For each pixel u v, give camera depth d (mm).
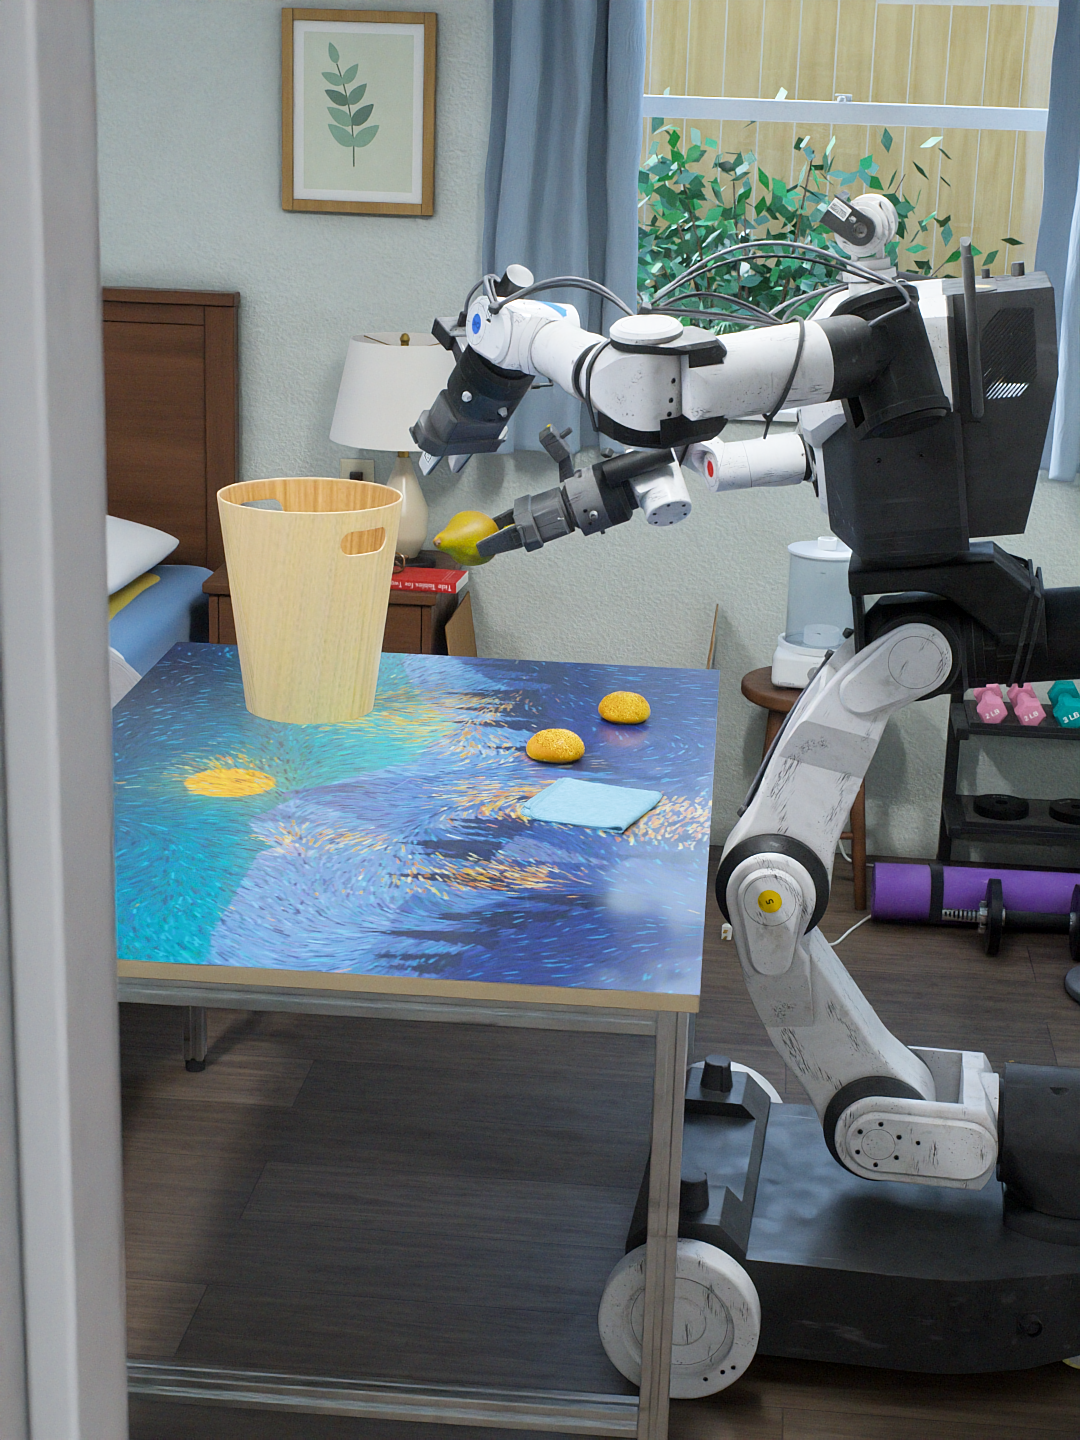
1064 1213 2958
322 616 3120
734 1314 2830
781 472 3181
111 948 525
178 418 4681
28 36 403
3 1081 453
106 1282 495
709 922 4443
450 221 4569
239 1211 3302
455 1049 3851
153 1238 3220
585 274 4454
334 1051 3828
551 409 4540
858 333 2499
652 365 2447
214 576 4455
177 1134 3524
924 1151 2937
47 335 419
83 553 448
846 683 2801
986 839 4809
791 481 3200
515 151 4369
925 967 4260
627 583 4735
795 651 4452
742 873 2883
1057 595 2801
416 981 2340
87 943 466
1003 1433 2832
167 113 4565
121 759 2999
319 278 4625
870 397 2525
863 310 2521
